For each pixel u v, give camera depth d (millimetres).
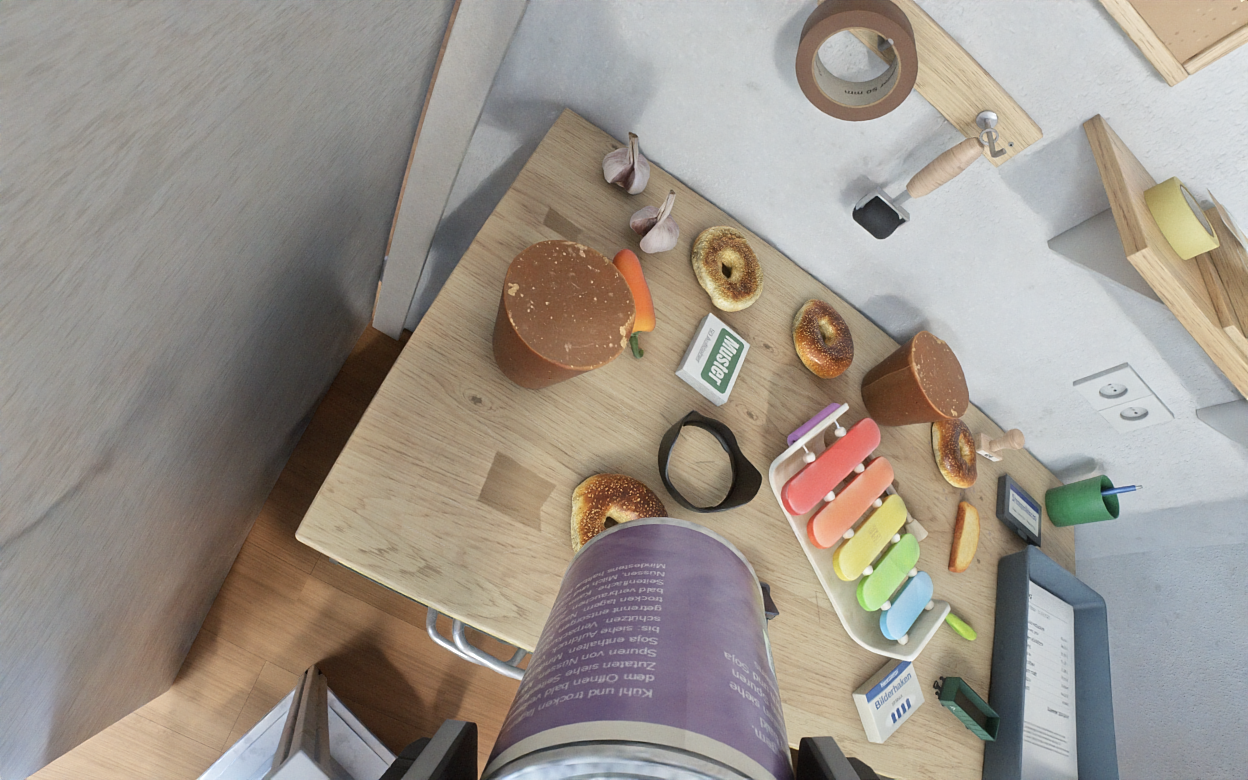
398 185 897
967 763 613
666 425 588
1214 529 892
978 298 712
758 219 750
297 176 486
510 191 605
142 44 217
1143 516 941
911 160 597
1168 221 406
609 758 97
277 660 1037
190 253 366
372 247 962
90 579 425
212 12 249
